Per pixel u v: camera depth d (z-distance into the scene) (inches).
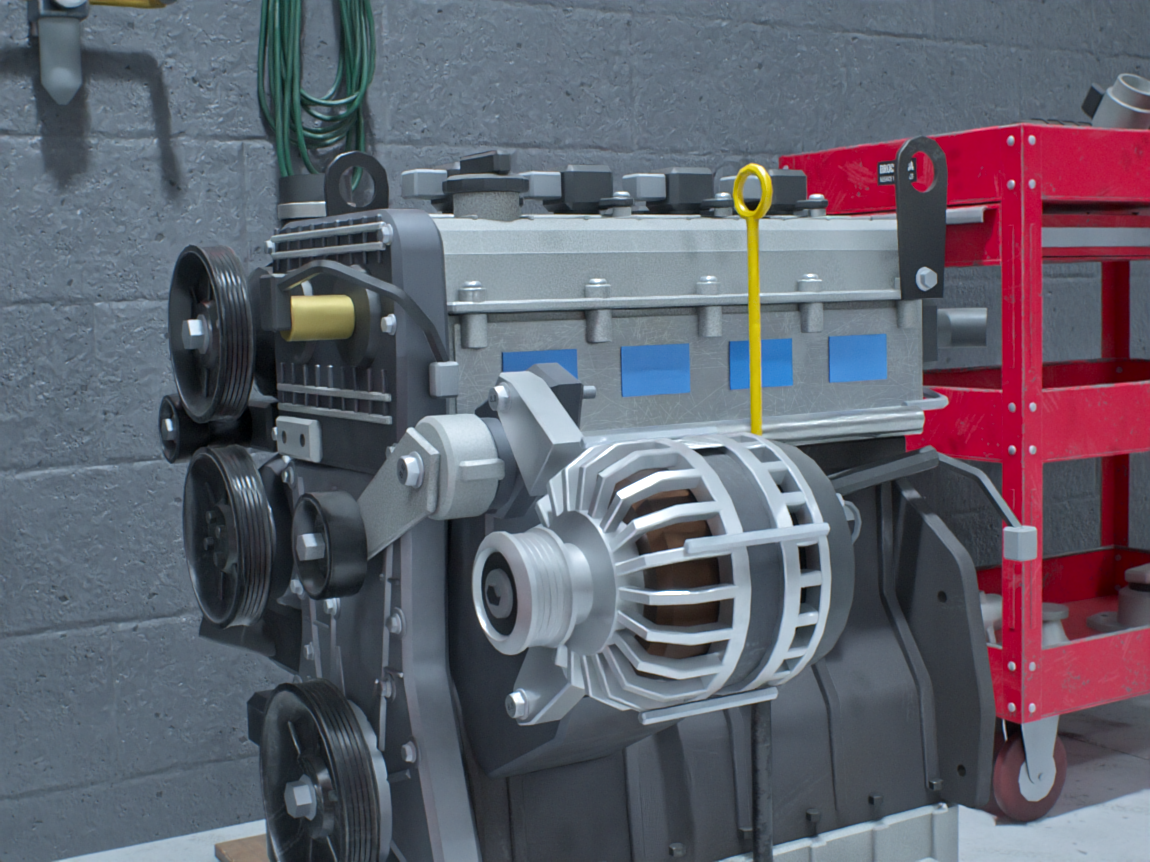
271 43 79.24
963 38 105.49
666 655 31.09
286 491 46.25
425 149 85.23
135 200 77.19
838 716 45.05
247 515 44.70
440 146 85.69
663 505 31.21
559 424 33.94
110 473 77.38
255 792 82.38
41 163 74.72
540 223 40.91
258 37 79.93
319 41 81.67
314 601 44.12
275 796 44.09
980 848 75.70
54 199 75.14
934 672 47.14
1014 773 77.98
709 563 31.05
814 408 45.25
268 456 81.63
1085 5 111.53
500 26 87.15
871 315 46.17
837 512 32.56
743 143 96.39
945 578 46.47
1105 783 84.90
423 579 39.11
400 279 37.82
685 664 30.83
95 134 75.96
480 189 40.05
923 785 46.86
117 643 78.08
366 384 39.61
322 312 38.57
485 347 39.18
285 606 49.31
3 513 74.81
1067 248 77.96
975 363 107.91
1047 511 112.60
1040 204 74.03
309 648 44.16
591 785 40.88
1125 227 80.13
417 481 36.22
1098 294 114.03
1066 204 79.64
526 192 44.07
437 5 85.06
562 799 40.42
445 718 39.40
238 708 81.61
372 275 38.84
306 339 38.81
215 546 47.10
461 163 41.63
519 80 87.98
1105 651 78.59
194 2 78.09
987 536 109.56
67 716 76.99
